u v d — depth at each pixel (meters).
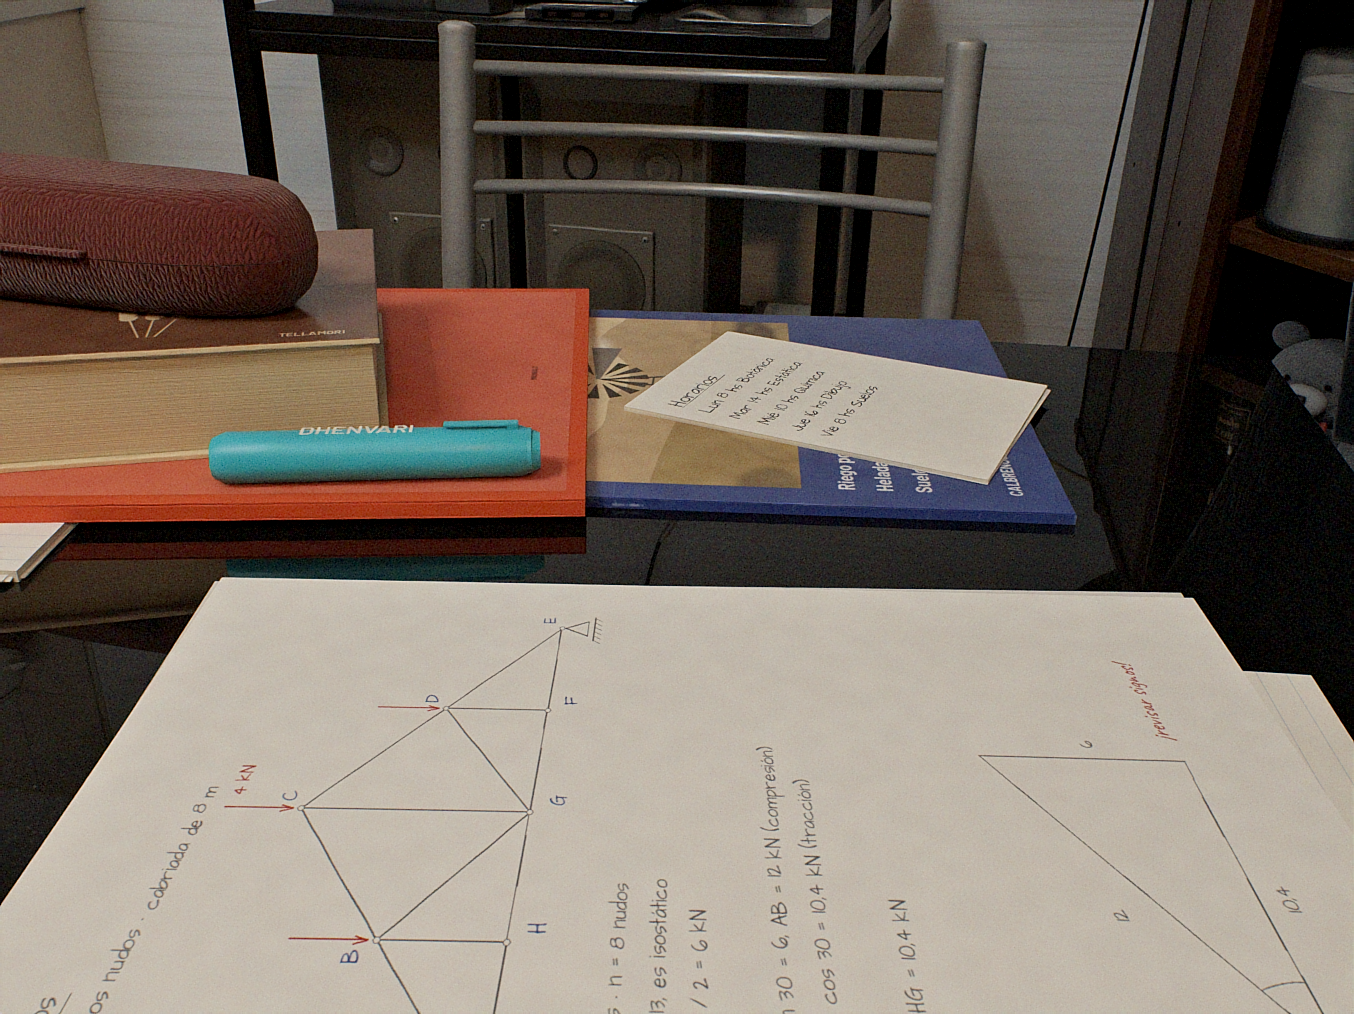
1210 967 0.261
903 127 1.625
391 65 1.337
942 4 1.554
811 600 0.386
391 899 0.274
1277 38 1.501
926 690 0.345
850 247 1.704
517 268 1.440
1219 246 1.178
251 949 0.261
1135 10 1.526
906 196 1.662
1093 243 1.568
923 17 1.564
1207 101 1.218
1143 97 1.512
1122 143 1.594
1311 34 1.494
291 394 0.459
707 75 1.012
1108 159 1.604
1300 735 0.332
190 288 0.451
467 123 0.974
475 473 0.442
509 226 1.392
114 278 0.454
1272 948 0.266
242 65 1.246
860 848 0.290
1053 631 0.372
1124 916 0.273
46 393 0.440
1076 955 0.263
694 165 1.317
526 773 0.311
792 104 1.633
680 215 1.348
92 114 1.768
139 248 0.446
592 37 1.159
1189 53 1.307
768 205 1.696
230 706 0.334
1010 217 1.654
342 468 0.436
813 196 1.008
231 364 0.449
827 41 1.116
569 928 0.267
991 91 1.590
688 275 1.375
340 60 1.345
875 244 1.697
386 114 1.373
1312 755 0.325
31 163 0.479
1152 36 1.495
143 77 1.753
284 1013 0.247
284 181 1.787
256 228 0.447
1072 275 1.675
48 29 1.665
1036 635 0.370
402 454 0.436
